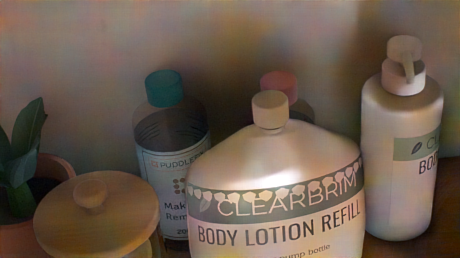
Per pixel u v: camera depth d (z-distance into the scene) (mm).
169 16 546
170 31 554
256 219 454
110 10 540
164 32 554
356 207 475
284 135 439
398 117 495
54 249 443
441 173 623
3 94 573
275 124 431
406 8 557
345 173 453
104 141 607
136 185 485
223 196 446
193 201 456
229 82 583
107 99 584
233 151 442
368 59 581
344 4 551
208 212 456
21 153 544
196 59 569
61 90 575
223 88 586
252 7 547
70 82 572
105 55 561
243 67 576
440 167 629
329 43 570
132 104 588
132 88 580
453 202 592
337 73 586
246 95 591
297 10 551
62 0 532
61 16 539
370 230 569
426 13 560
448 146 638
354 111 608
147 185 484
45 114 537
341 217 470
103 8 538
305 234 466
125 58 564
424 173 526
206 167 446
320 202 455
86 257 437
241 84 585
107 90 579
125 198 475
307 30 562
